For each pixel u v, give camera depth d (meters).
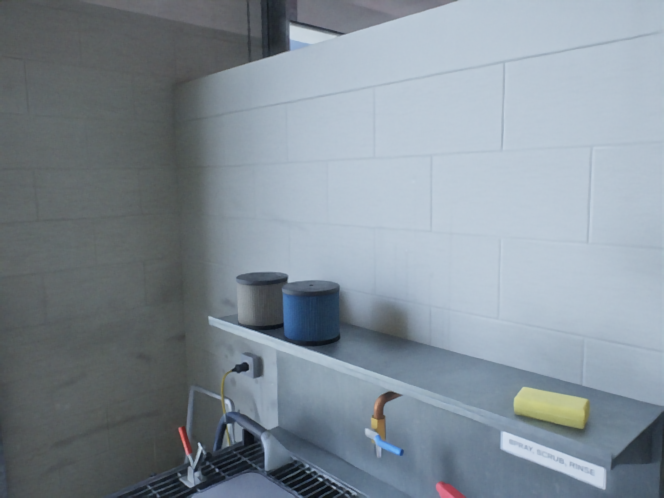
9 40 1.948
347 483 1.604
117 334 2.306
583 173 1.121
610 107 1.070
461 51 1.304
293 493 1.543
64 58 2.077
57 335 2.139
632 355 1.084
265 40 2.699
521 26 1.188
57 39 2.055
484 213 1.301
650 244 1.041
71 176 2.128
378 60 1.499
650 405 1.049
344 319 1.704
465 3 1.284
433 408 1.444
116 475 2.353
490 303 1.312
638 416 1.002
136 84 2.276
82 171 2.155
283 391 1.947
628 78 1.041
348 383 1.685
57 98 2.072
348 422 1.702
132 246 2.321
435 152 1.388
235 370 2.039
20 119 1.991
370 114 1.541
